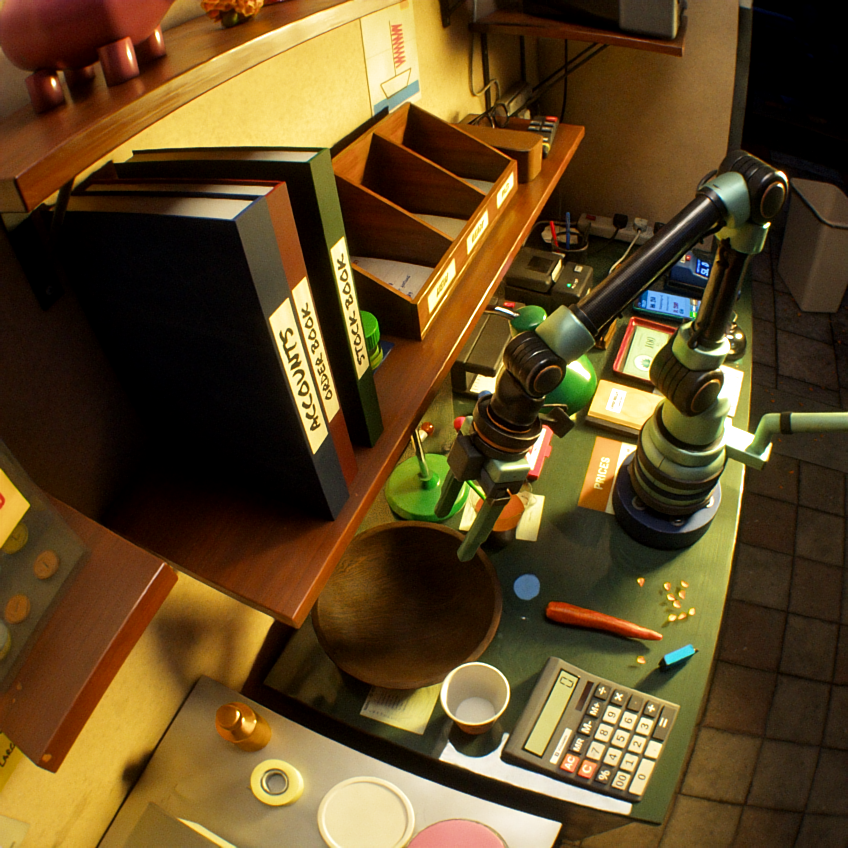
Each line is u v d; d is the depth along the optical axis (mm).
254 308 321
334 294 399
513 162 752
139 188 352
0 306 347
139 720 576
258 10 335
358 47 652
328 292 400
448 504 719
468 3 887
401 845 477
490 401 602
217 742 611
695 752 1263
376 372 571
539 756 668
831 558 1557
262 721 603
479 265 672
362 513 479
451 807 545
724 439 769
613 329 1206
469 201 705
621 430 1031
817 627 1418
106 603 273
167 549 459
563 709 707
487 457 611
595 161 1476
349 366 446
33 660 250
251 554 451
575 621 801
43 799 431
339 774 581
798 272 2312
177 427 472
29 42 225
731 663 1412
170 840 430
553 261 1235
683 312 1211
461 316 614
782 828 1043
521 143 772
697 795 1179
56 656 252
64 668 248
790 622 1452
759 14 3272
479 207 674
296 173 338
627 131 1372
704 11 1040
